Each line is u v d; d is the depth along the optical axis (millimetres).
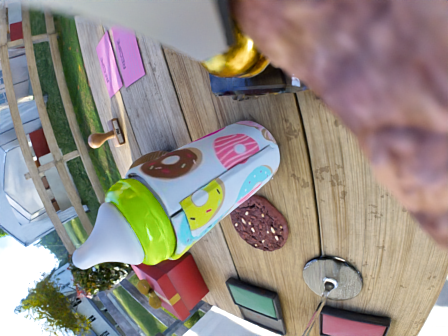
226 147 179
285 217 260
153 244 125
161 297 440
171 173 142
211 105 260
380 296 206
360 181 182
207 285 496
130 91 361
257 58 123
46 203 2561
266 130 219
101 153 2807
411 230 159
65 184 2793
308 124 194
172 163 150
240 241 337
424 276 159
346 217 205
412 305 177
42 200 2516
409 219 158
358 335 234
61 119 3830
